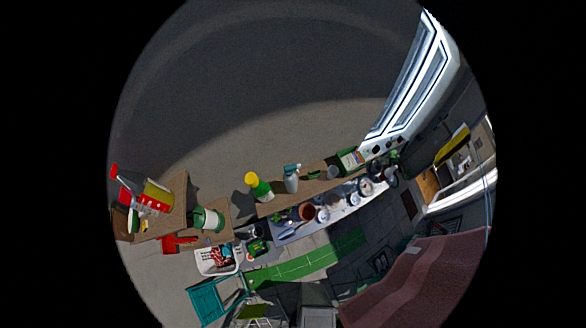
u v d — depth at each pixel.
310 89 0.273
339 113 0.394
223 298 0.761
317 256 1.434
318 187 0.604
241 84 0.191
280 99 0.269
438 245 0.104
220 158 0.338
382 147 1.071
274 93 0.247
